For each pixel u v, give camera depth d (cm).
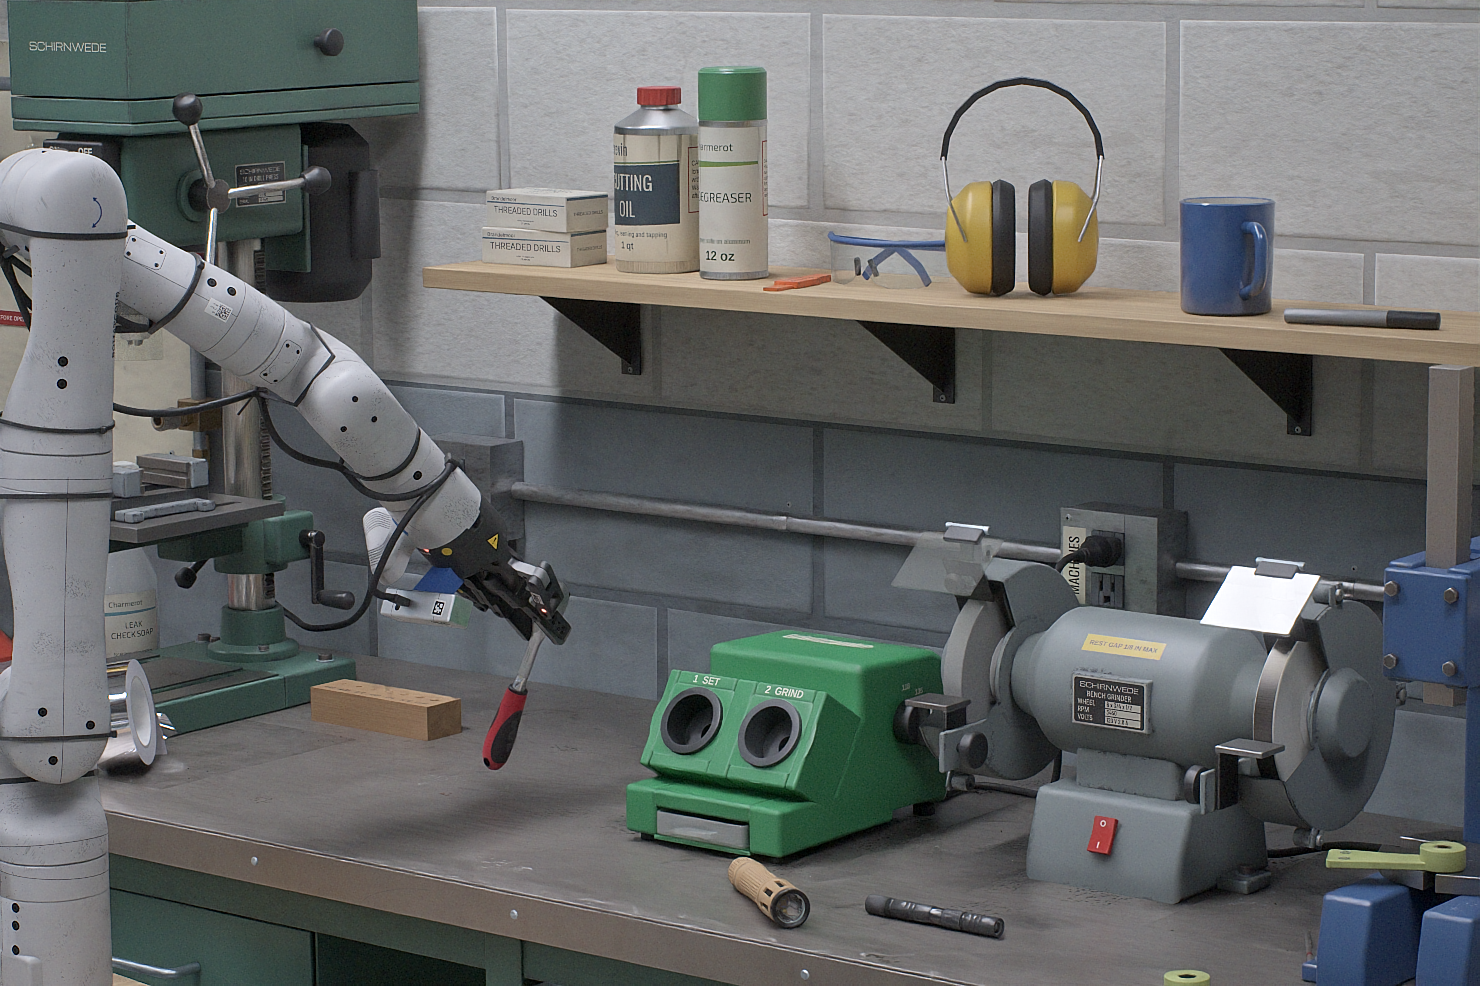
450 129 399.0
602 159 386.9
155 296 317.1
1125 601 348.5
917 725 334.2
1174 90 345.0
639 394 388.1
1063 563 342.8
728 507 380.6
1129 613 318.9
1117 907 309.9
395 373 408.6
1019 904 311.1
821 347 373.0
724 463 382.3
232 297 318.4
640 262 367.6
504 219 378.4
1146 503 352.3
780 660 335.1
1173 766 313.5
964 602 326.8
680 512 383.8
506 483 396.7
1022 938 301.1
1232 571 345.2
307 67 384.9
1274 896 312.8
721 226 359.9
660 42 380.4
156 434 427.7
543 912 315.0
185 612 433.0
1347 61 333.7
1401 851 291.1
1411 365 333.6
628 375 388.6
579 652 397.5
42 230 304.6
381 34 392.9
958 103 359.5
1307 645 306.3
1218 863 314.9
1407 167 331.5
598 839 333.6
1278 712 303.5
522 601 342.8
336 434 325.3
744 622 383.5
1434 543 281.8
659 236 366.7
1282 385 337.7
